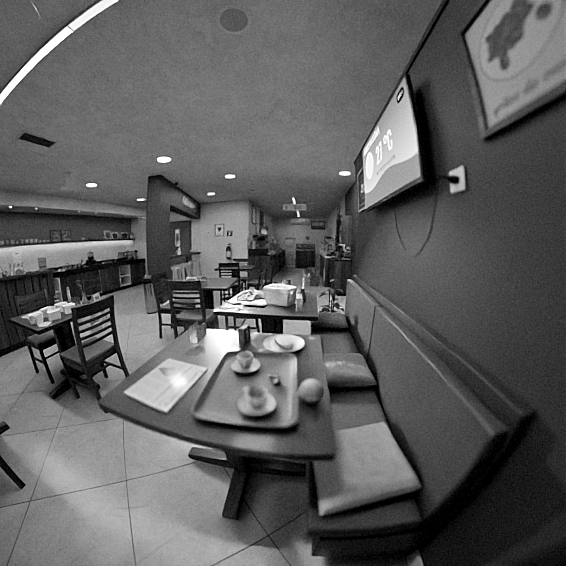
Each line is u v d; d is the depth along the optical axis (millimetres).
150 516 550
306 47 910
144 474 777
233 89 1396
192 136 2222
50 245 3384
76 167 2131
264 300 1894
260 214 8429
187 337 1095
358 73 1123
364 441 620
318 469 549
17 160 1290
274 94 1512
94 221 4795
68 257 3999
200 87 1297
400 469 476
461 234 554
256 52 960
